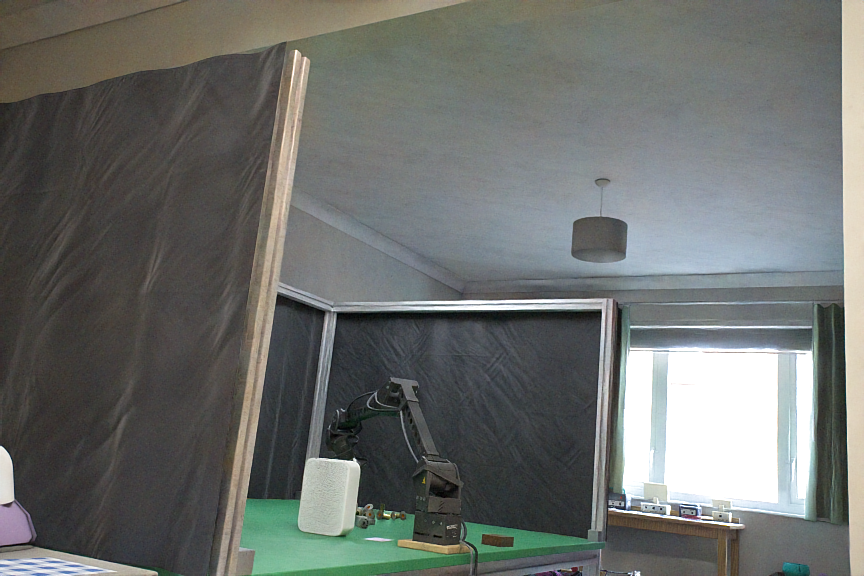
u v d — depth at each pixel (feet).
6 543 3.526
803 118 11.774
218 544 3.889
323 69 11.738
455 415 10.436
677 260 19.550
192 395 4.163
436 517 6.126
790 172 13.720
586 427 9.591
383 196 17.047
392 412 7.475
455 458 10.257
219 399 3.992
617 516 18.557
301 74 4.511
